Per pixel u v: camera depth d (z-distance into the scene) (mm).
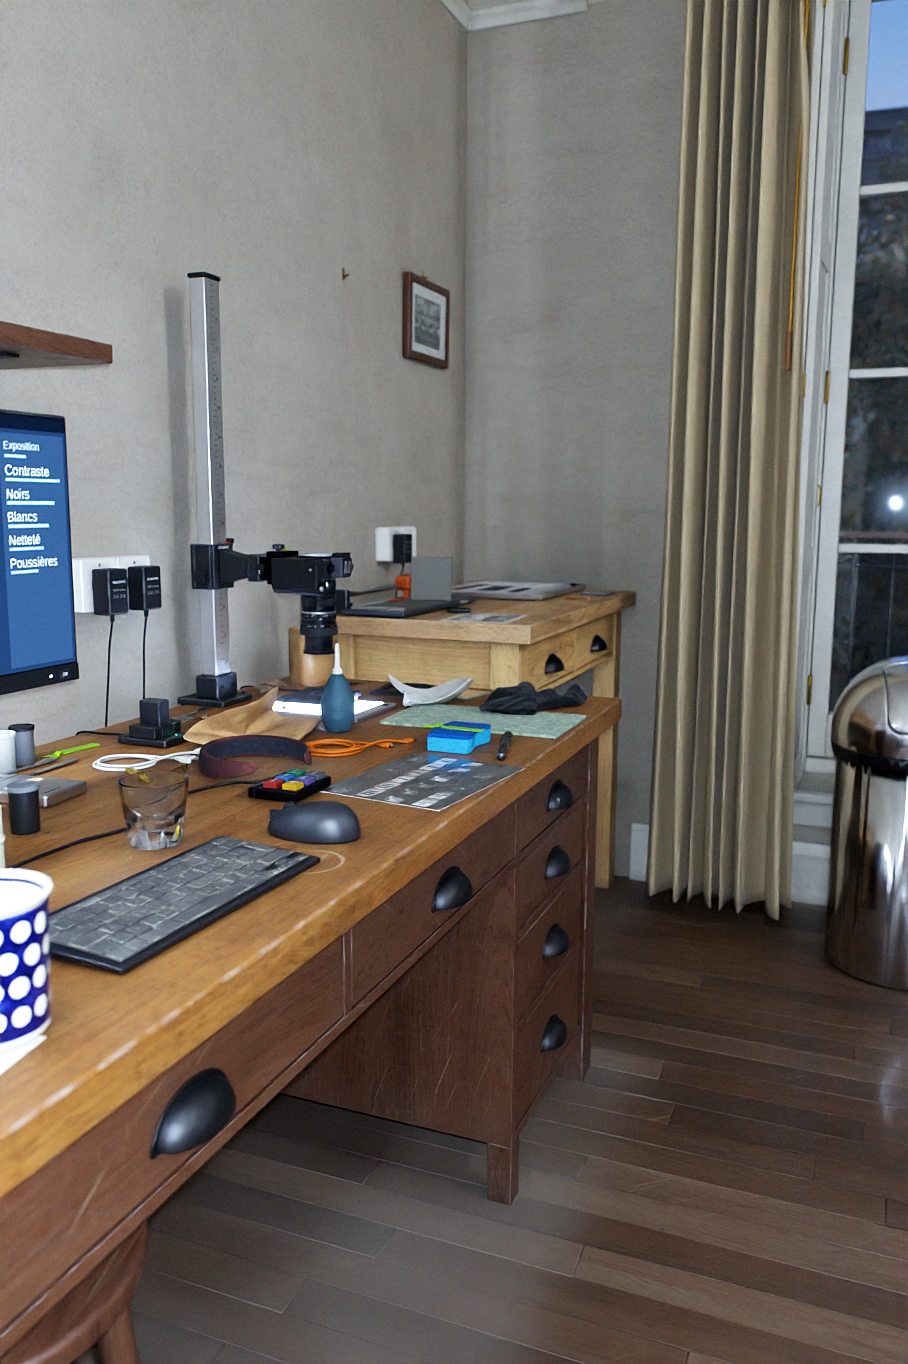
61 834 1162
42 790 1279
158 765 1471
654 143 2860
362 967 1131
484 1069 1667
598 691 3015
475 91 3019
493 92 3001
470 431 3170
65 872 1042
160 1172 822
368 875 1040
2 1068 679
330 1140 1858
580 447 3054
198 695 1922
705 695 2778
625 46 2852
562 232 2985
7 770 1422
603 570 3081
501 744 1564
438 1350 1397
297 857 1060
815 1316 1459
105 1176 761
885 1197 1713
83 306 1671
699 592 2748
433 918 1309
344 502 2507
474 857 1432
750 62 2525
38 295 1583
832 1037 2228
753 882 2806
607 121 2897
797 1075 2078
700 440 2658
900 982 2440
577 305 2999
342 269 2428
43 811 1248
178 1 1836
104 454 1736
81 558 1675
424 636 2229
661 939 2728
